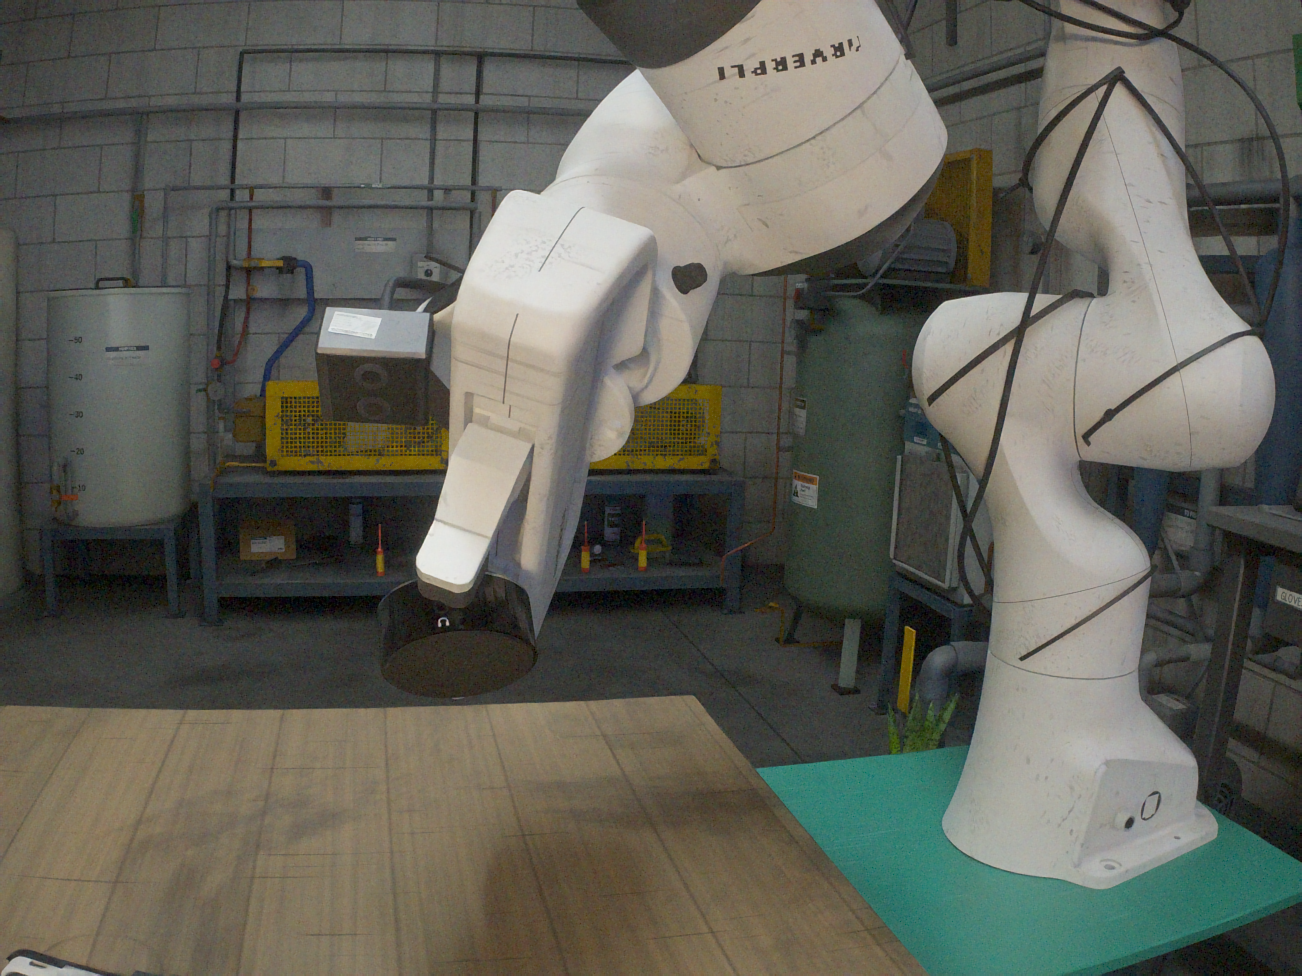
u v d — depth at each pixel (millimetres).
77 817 482
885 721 2993
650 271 337
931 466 2753
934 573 2740
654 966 406
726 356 4672
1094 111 637
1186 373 593
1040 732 671
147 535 3611
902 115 387
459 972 394
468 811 538
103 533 3568
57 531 3521
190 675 3097
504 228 305
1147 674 1636
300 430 3752
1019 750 681
